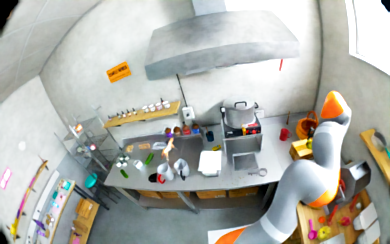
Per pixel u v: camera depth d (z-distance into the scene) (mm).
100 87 1183
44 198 872
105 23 756
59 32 579
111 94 1239
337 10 312
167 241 1320
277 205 343
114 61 1009
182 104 1282
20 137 666
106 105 1332
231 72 1048
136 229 1488
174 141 1489
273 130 1250
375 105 306
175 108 1134
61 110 1414
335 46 554
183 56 553
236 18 555
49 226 631
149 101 1280
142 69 1069
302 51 816
